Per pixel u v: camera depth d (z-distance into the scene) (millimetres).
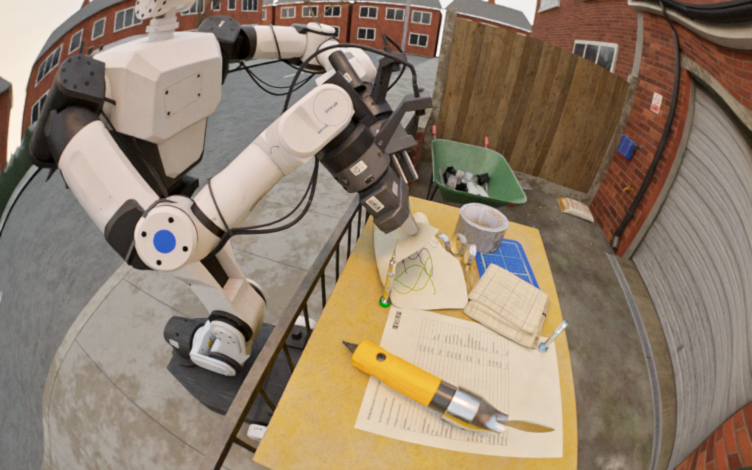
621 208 2201
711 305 878
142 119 305
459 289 470
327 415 310
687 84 944
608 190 2480
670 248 1587
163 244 266
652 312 1635
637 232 1978
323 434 291
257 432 845
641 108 1819
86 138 200
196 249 311
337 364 367
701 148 1067
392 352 389
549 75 2200
